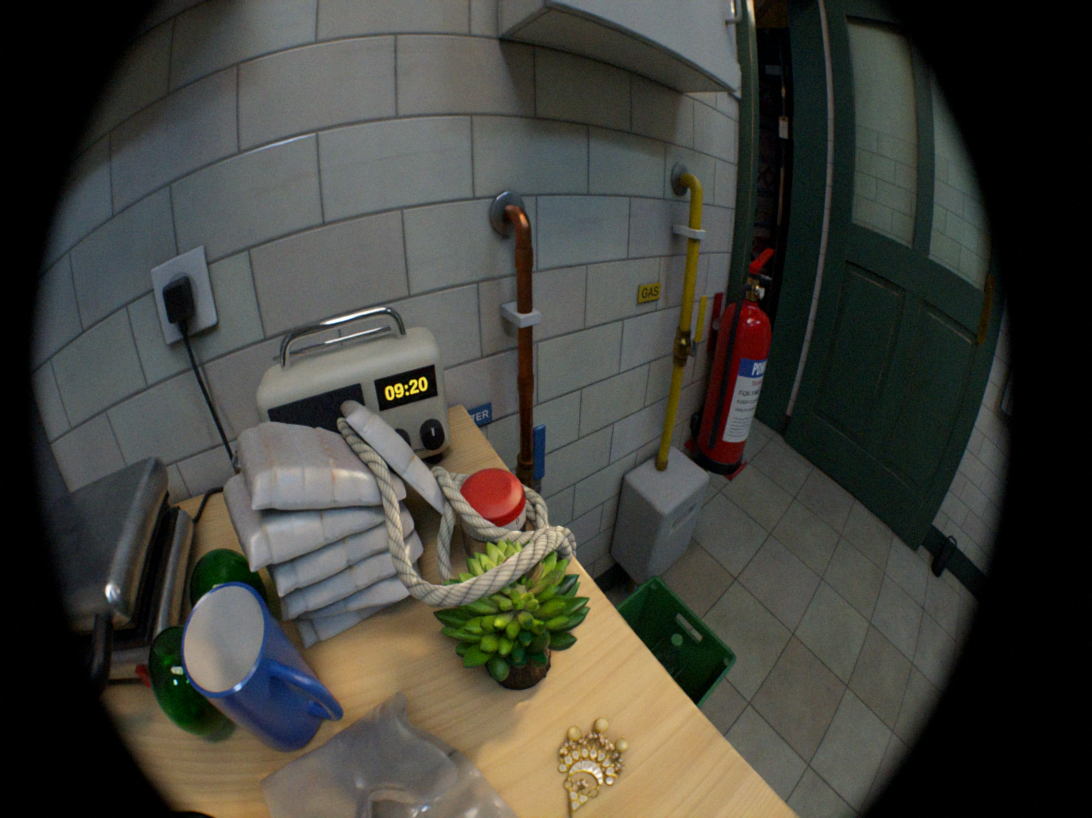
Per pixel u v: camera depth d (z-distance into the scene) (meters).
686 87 0.499
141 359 0.266
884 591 0.786
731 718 0.676
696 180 0.577
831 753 0.452
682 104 0.554
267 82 0.254
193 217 0.262
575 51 0.411
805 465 1.466
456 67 0.361
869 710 0.481
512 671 0.217
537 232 0.512
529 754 0.183
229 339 0.338
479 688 0.223
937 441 0.748
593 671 0.231
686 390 0.890
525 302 0.479
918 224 0.691
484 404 0.569
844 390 1.242
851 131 0.862
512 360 0.572
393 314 0.365
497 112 0.412
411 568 0.213
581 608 0.217
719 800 0.132
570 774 0.168
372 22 0.286
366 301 0.422
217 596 0.167
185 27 0.151
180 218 0.252
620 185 0.554
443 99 0.372
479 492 0.303
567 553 0.248
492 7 0.342
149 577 0.183
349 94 0.314
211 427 0.353
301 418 0.324
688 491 0.787
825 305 1.267
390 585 0.261
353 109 0.324
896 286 0.884
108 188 0.166
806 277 1.363
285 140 0.296
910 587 0.729
